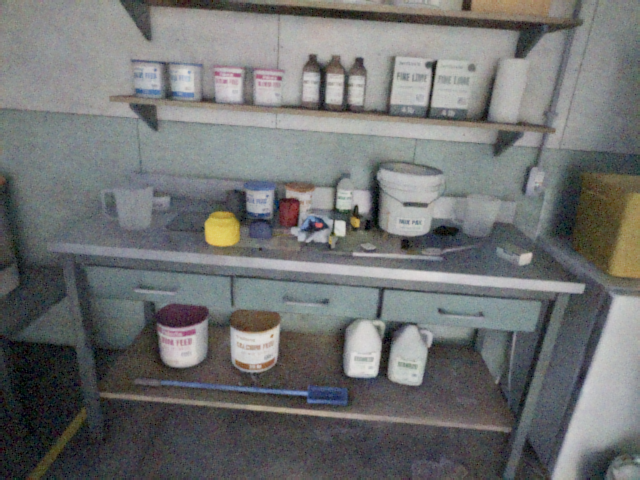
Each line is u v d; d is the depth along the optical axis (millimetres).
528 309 1424
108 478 1578
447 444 1836
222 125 1854
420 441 1842
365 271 1369
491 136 1820
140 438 1758
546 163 1849
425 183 1589
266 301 1458
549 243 1801
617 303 1369
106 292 1474
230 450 1732
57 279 1946
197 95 1666
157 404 1943
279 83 1643
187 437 1779
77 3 1711
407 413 1684
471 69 1578
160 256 1383
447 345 2151
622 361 1444
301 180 1924
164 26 1726
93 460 1645
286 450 1750
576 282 1358
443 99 1626
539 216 1933
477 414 1704
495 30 1678
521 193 1900
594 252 1592
